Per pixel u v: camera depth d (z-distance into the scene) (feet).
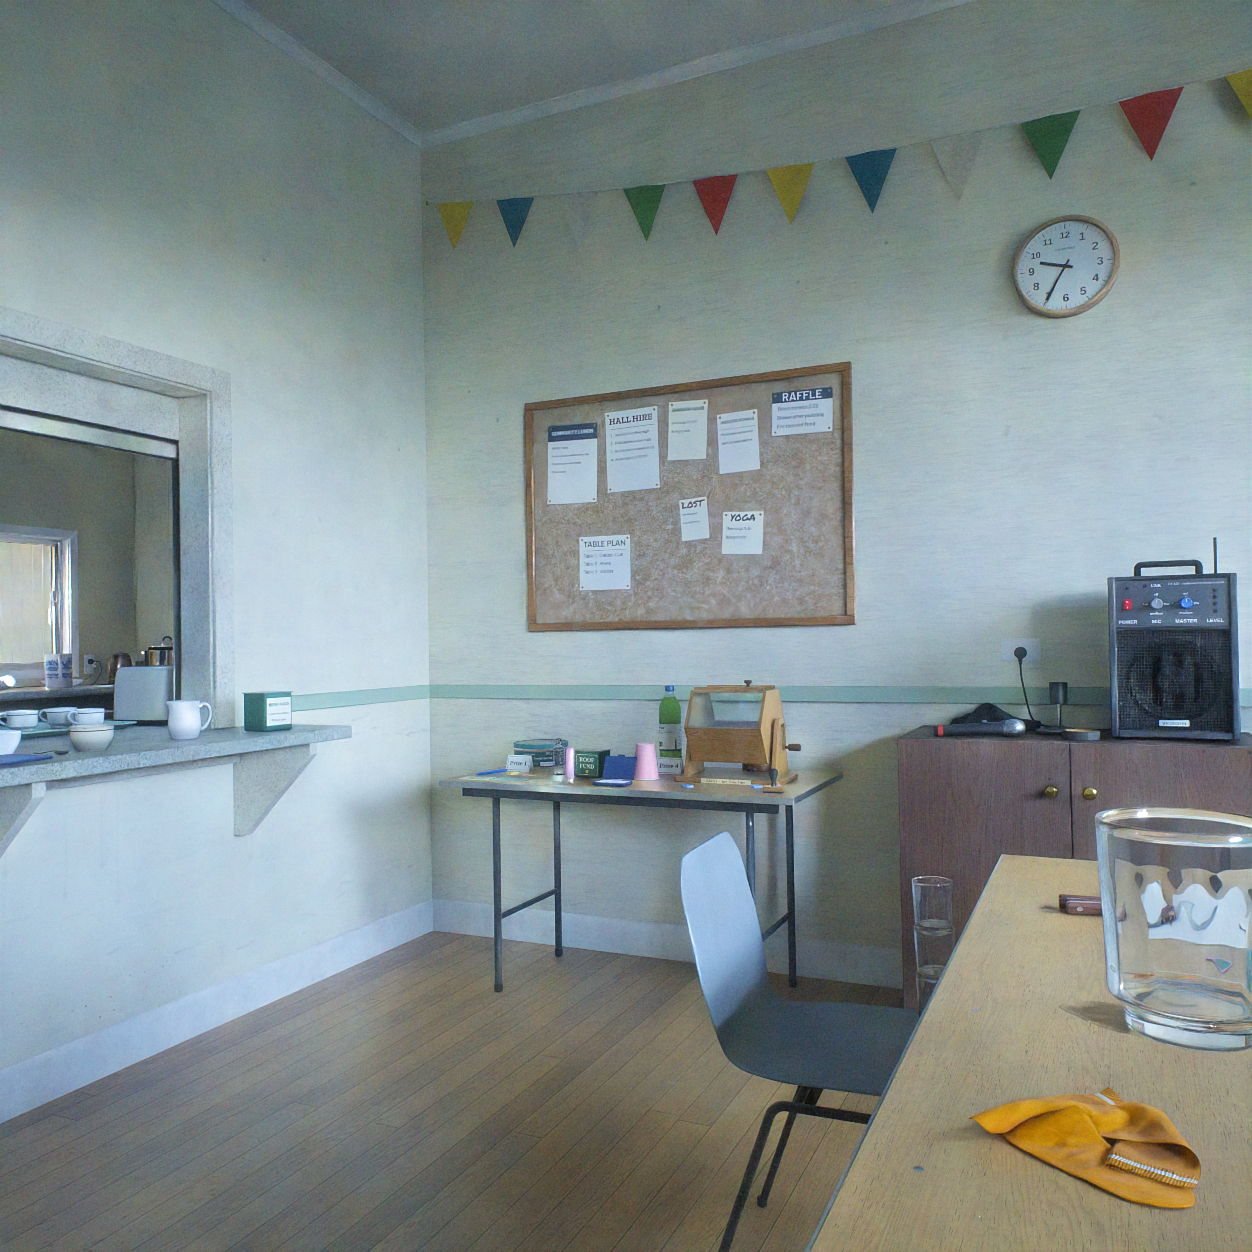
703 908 6.048
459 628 13.604
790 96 11.760
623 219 12.632
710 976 5.861
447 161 13.722
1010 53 10.778
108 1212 7.059
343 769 12.240
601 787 10.457
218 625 10.508
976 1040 3.635
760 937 6.806
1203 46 10.049
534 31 11.515
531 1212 6.927
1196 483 10.036
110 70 9.617
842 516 11.430
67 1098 8.845
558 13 11.196
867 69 11.396
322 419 12.047
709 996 5.764
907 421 11.186
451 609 13.659
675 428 12.271
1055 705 10.549
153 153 10.016
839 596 11.438
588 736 12.792
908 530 11.173
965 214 10.951
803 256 11.682
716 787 10.322
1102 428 10.384
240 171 11.008
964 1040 3.636
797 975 11.608
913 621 11.145
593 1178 7.342
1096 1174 2.709
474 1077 9.062
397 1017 10.541
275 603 11.306
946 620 11.002
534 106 13.038
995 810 9.326
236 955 10.715
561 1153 7.703
